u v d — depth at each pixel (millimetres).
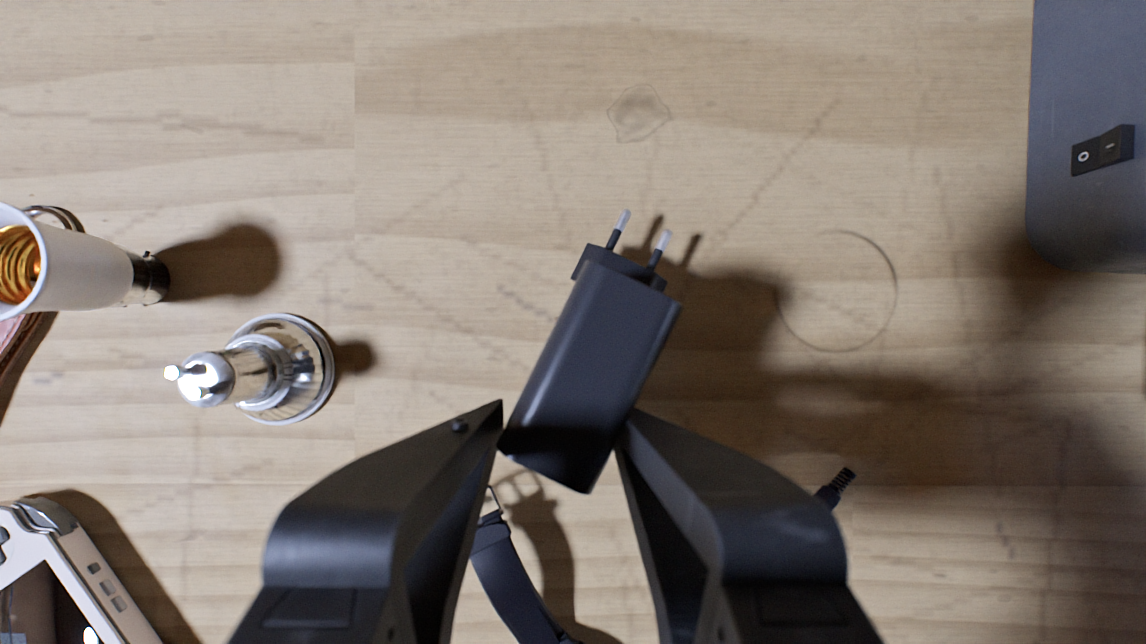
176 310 201
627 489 121
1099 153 165
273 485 201
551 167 201
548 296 201
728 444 201
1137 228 157
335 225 201
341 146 201
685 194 201
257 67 201
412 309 201
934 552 200
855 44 200
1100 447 200
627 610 201
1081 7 174
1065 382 200
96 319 201
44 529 187
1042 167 186
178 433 201
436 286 201
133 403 201
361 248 201
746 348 201
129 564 201
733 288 201
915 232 200
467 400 201
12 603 185
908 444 200
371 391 201
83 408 202
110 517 201
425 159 201
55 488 202
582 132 201
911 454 200
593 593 201
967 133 200
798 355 200
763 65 200
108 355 201
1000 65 200
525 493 201
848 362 200
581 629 201
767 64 200
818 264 200
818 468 200
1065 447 200
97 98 201
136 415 201
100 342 201
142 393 201
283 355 184
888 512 200
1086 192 170
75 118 201
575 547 201
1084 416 200
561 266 201
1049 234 184
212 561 201
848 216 200
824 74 200
